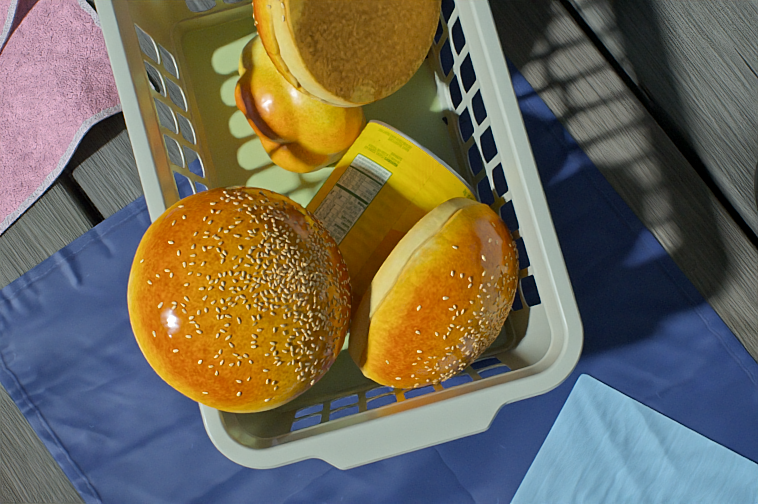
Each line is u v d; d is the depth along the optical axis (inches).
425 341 19.65
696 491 23.58
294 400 23.64
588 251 24.08
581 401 23.74
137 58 20.52
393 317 19.45
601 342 23.90
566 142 24.30
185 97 23.55
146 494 23.60
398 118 24.19
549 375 19.50
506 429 23.69
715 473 23.60
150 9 22.36
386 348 19.78
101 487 23.61
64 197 24.20
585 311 23.92
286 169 23.22
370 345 19.91
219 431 19.40
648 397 23.80
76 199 24.32
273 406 19.16
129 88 19.94
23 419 23.77
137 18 21.25
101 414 23.75
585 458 23.64
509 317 23.22
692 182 24.25
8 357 23.85
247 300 17.96
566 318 19.59
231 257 18.05
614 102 24.41
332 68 19.94
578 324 19.58
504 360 21.82
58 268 24.03
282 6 18.94
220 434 19.40
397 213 21.08
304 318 18.46
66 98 23.63
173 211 18.77
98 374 23.82
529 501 23.55
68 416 23.74
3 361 23.85
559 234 24.12
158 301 17.96
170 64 24.47
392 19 20.72
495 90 20.02
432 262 19.35
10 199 24.11
